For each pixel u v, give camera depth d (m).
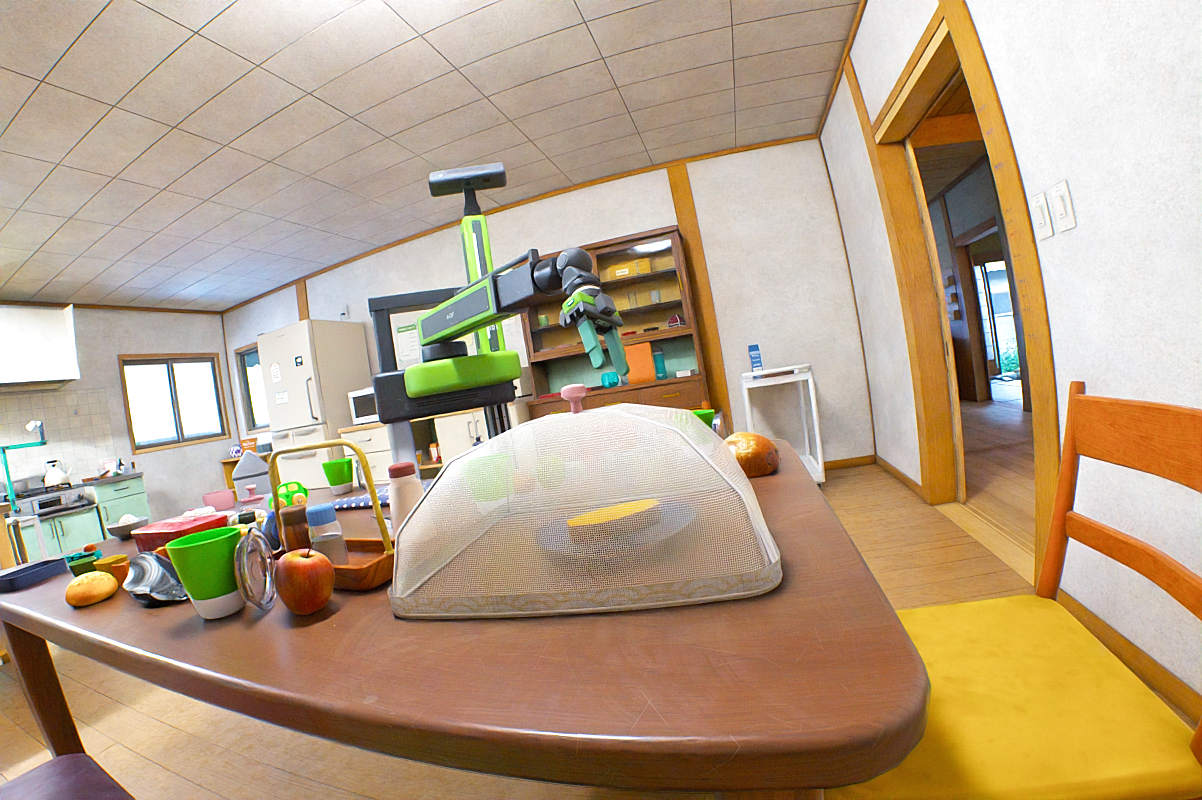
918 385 2.335
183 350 4.618
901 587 1.621
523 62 2.122
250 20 1.411
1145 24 0.579
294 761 1.140
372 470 3.919
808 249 3.420
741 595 0.354
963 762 0.392
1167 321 0.718
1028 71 0.956
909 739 0.194
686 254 3.660
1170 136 0.609
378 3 1.531
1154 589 0.793
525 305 1.190
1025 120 1.037
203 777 1.045
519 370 1.516
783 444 0.934
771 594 0.350
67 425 3.349
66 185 1.919
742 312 3.601
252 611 0.449
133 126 1.725
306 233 3.628
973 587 1.466
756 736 0.206
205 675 0.320
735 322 3.622
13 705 1.316
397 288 4.392
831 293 3.407
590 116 2.765
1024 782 0.344
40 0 0.967
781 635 0.291
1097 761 0.327
